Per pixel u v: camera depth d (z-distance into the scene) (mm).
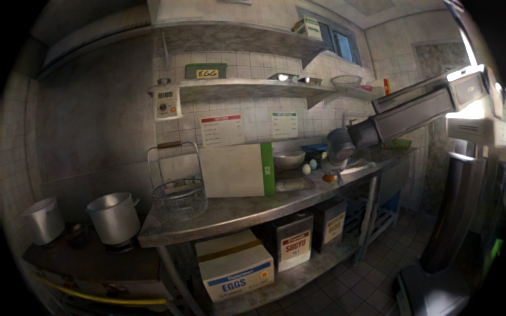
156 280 382
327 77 1252
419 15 558
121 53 647
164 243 384
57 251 288
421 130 1159
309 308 687
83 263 326
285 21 1027
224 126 994
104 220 441
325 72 1237
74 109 569
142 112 789
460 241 251
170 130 875
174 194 695
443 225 363
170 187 724
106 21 508
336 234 946
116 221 480
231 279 631
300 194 585
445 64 591
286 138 1174
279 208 508
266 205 530
